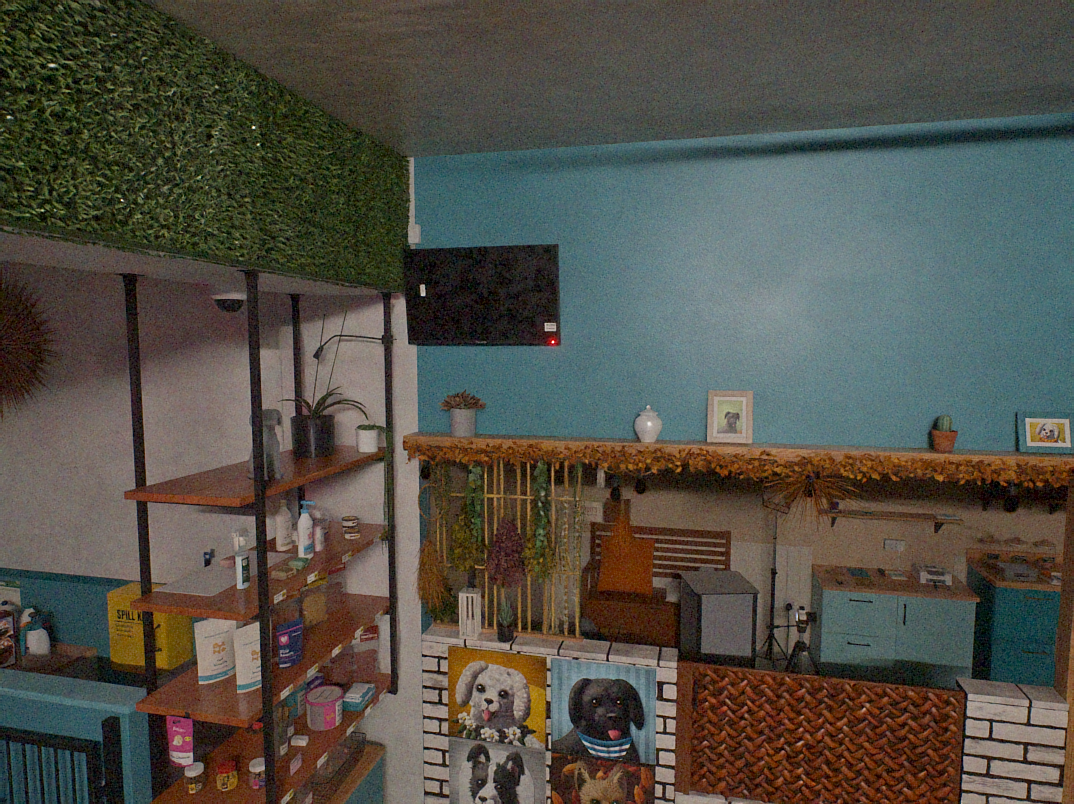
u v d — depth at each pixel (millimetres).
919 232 2777
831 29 1927
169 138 1817
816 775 3064
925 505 5400
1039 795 2857
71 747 2447
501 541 3380
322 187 2600
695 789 3213
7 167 1411
